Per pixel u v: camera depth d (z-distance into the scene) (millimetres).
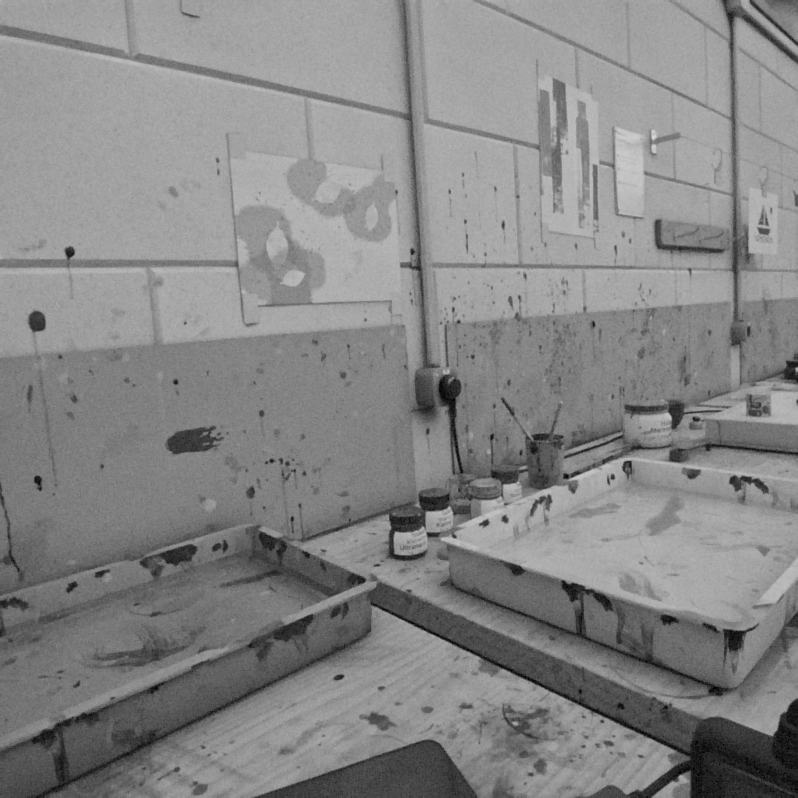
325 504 930
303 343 889
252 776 431
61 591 658
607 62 1433
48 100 655
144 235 734
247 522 842
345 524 958
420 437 1066
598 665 538
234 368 818
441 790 394
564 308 1347
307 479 906
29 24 638
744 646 480
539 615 619
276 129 847
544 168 1270
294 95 868
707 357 1889
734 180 1995
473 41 1109
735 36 1912
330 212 913
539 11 1239
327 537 914
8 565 648
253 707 512
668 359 1702
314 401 907
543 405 1302
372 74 955
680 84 1693
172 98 747
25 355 655
